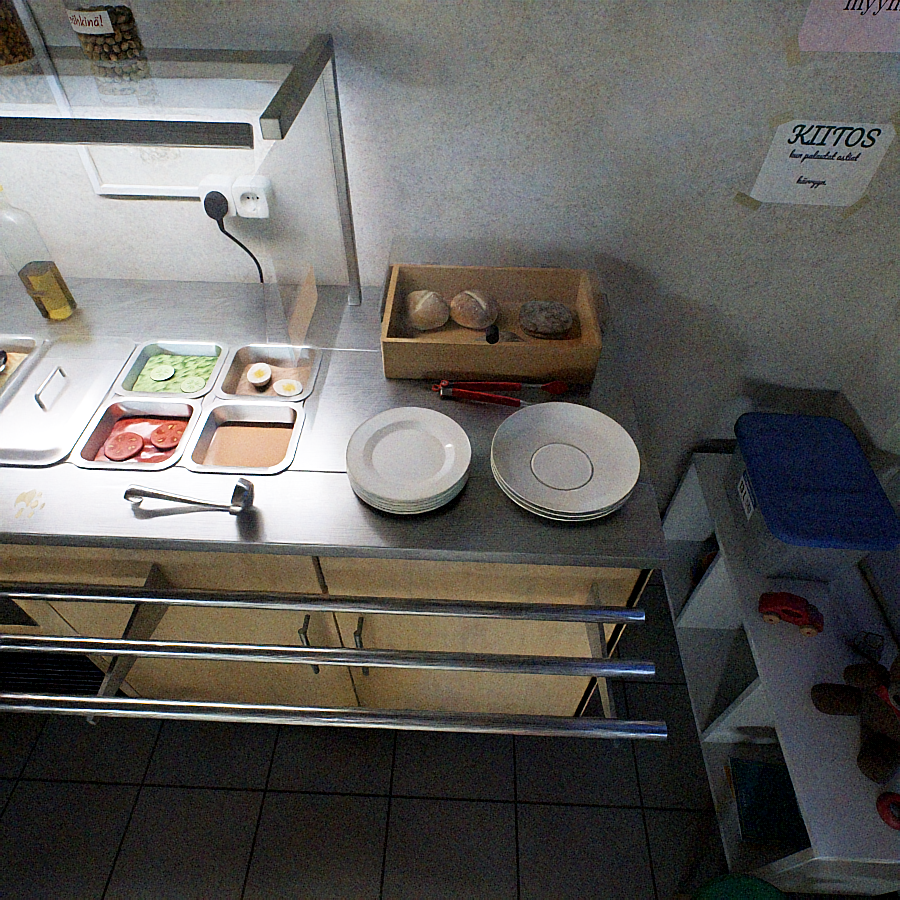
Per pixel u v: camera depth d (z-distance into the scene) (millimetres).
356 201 1200
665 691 1614
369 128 1098
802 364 1457
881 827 1023
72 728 1535
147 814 1409
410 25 979
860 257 1247
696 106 1050
